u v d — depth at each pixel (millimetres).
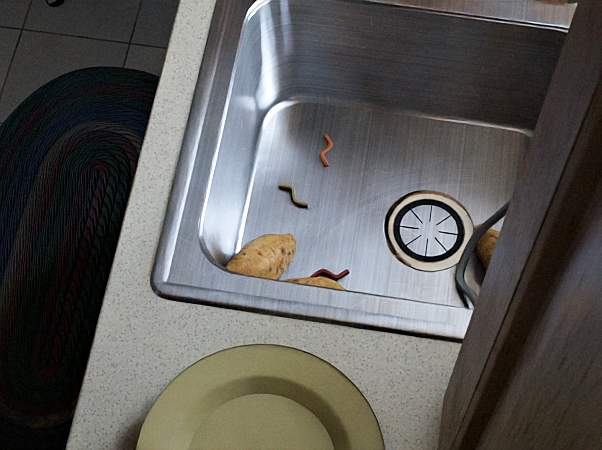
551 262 367
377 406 1167
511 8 1383
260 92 1498
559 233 352
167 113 1318
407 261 1447
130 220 1257
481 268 1445
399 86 1506
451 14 1381
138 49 2467
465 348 566
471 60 1442
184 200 1266
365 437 1113
